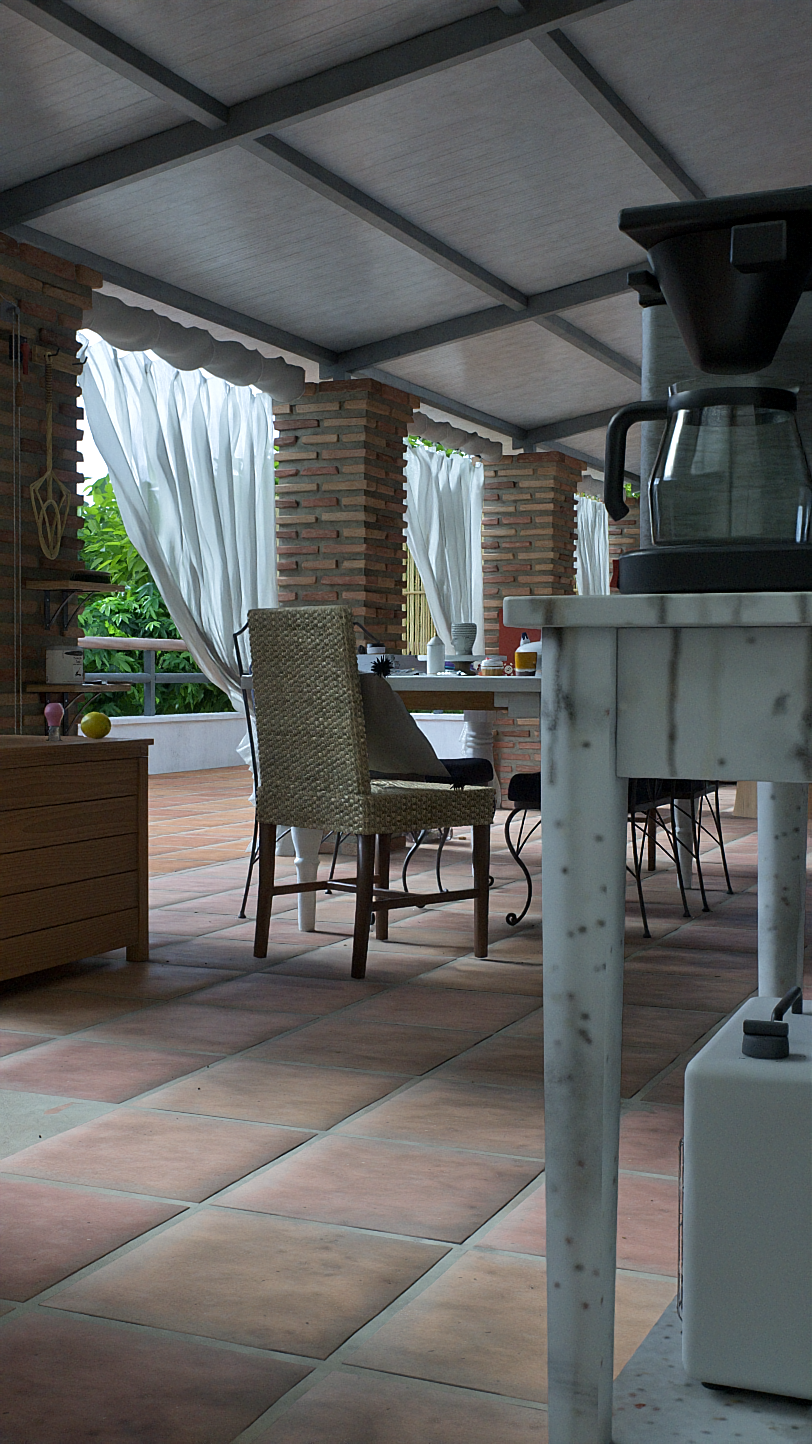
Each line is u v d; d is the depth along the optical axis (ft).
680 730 3.882
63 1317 6.545
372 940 15.653
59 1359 6.139
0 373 15.208
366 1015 12.248
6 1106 9.690
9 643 15.483
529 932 16.174
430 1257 7.212
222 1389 5.889
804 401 4.740
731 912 17.568
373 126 15.734
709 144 17.708
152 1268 7.067
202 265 18.794
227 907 17.779
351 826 13.699
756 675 3.806
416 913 17.398
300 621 13.824
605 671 3.897
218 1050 11.110
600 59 15.104
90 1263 7.133
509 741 30.480
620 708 3.939
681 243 4.115
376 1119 9.423
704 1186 4.324
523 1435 5.542
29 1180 8.292
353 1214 7.772
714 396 4.124
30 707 15.797
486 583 30.565
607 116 16.046
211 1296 6.752
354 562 22.645
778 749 3.791
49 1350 6.220
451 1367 6.078
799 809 6.260
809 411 4.735
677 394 4.210
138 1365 6.087
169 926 16.455
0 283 15.200
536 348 24.966
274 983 13.495
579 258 20.902
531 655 15.341
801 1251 4.236
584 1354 3.993
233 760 44.018
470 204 18.291
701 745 3.863
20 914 12.875
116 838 14.085
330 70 14.347
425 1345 6.274
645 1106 9.742
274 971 14.032
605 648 3.895
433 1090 10.077
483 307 22.338
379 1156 8.701
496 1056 10.964
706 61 15.549
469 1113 9.558
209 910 17.554
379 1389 5.893
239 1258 7.188
